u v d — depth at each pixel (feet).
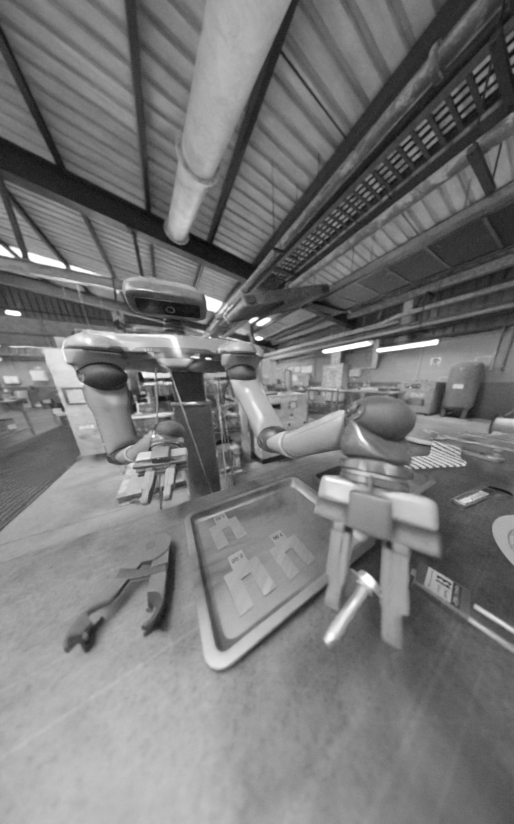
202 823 0.347
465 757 0.404
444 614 0.647
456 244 5.053
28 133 7.343
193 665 0.540
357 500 0.493
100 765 0.401
